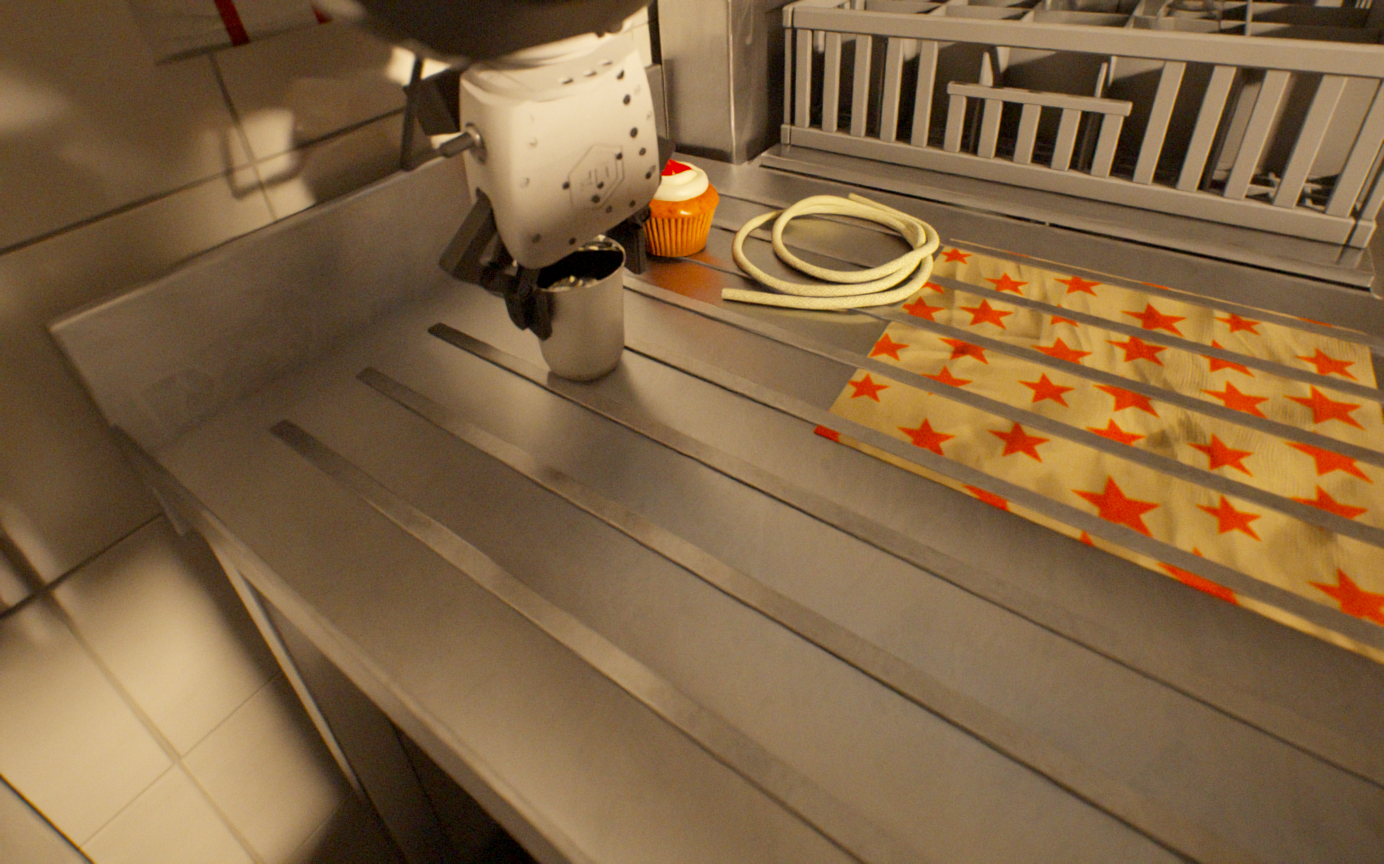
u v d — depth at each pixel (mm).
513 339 510
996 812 249
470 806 854
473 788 259
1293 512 344
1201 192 593
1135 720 271
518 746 277
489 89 324
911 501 366
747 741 271
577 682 297
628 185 393
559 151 342
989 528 349
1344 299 491
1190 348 452
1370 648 288
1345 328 463
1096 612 309
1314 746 258
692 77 760
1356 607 303
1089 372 439
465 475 400
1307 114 529
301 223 474
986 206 659
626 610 323
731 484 383
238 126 459
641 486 386
